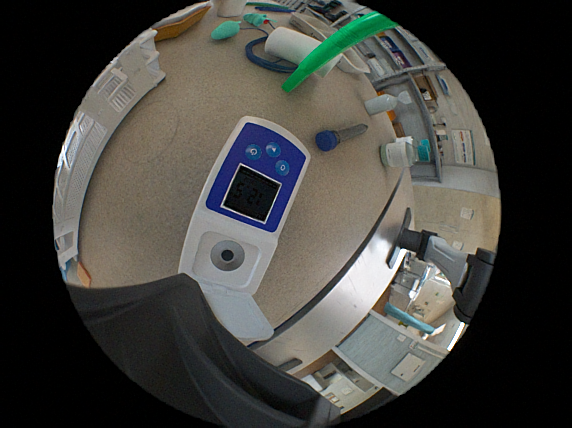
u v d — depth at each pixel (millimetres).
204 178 102
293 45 68
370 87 182
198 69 75
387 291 2712
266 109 113
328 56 55
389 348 682
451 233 767
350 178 166
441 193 788
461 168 550
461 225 582
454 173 648
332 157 150
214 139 100
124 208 73
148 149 77
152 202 86
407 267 2051
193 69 73
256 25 70
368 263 248
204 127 95
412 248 267
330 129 145
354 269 226
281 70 109
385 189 214
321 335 237
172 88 71
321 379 2117
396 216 286
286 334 187
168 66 58
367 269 251
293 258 146
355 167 169
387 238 275
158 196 88
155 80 54
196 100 86
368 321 1222
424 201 1069
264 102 110
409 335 624
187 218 101
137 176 76
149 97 63
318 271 165
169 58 53
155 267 91
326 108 139
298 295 159
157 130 77
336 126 148
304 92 125
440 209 870
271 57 100
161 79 58
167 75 63
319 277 168
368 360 717
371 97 182
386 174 212
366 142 176
